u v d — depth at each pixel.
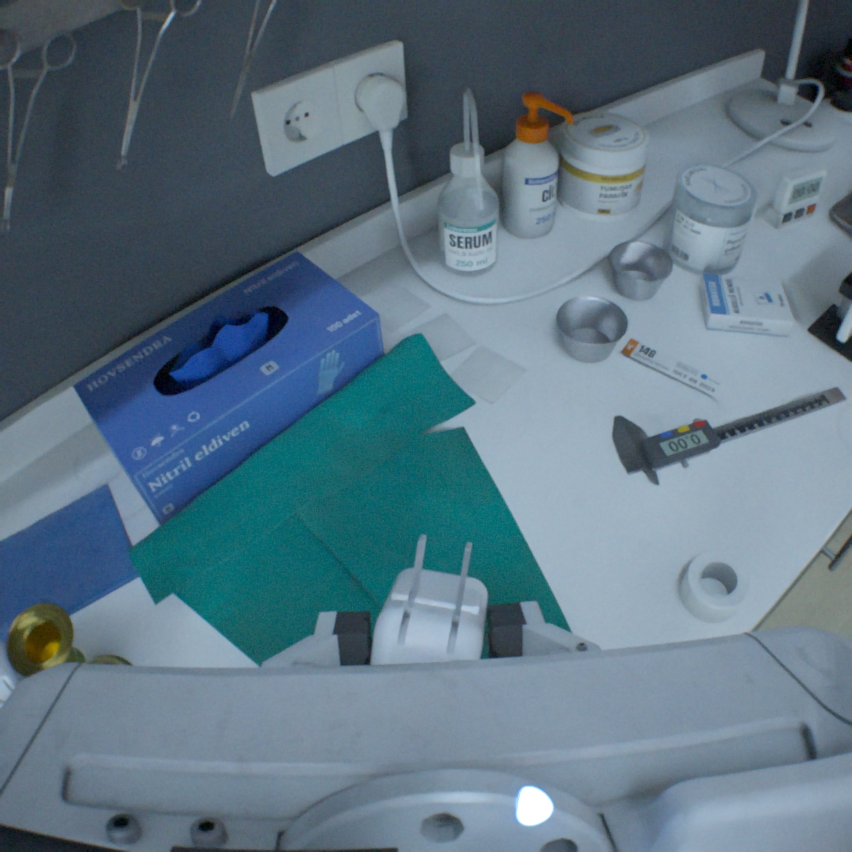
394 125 0.630
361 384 0.614
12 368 0.542
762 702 0.136
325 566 0.526
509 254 0.751
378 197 0.723
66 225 0.507
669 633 0.488
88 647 0.483
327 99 0.594
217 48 0.504
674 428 0.603
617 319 0.652
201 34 0.487
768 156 0.891
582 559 0.528
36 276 0.512
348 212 0.708
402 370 0.629
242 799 0.117
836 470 0.571
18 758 0.116
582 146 0.726
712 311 0.664
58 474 0.583
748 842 0.094
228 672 0.156
